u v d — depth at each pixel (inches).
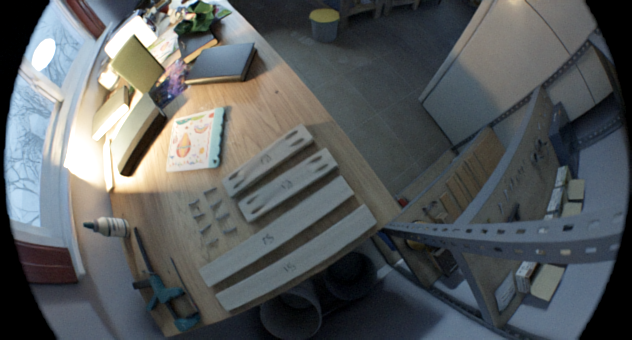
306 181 14.80
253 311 33.46
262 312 29.44
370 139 52.40
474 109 36.05
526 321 5.31
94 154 15.40
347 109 55.01
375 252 44.58
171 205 15.21
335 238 13.63
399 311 23.38
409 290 27.26
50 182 5.95
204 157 16.18
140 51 14.75
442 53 62.18
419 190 44.82
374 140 52.29
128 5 31.57
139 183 15.88
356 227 13.79
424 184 45.16
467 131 41.91
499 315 7.69
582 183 6.36
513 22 14.33
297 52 61.91
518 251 9.33
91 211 11.81
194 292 13.00
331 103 55.66
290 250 14.15
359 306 32.59
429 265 24.79
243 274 13.63
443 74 39.17
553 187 10.37
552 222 3.49
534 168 11.15
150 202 15.30
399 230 20.76
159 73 19.69
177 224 14.73
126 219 14.76
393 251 41.15
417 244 23.81
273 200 14.48
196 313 12.06
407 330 17.95
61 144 9.01
